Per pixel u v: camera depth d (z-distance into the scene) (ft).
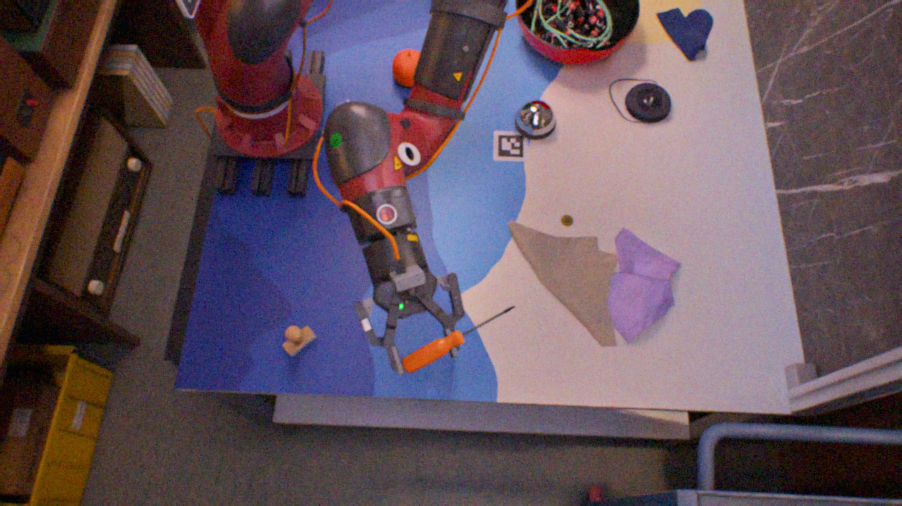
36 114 4.572
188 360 3.694
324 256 3.940
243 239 3.984
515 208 4.064
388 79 4.444
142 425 5.801
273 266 3.915
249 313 3.801
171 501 5.556
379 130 2.592
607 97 4.385
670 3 4.701
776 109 4.133
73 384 5.350
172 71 7.298
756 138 4.259
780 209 4.032
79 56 4.872
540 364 3.683
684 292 3.848
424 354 2.604
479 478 5.625
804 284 3.717
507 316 3.792
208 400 5.885
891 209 2.985
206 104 7.126
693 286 3.863
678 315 3.794
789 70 3.984
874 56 3.152
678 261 3.925
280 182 4.137
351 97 4.387
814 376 3.536
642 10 4.676
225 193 4.074
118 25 6.699
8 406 5.459
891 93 3.015
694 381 3.645
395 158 2.634
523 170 4.168
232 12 3.119
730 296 3.838
